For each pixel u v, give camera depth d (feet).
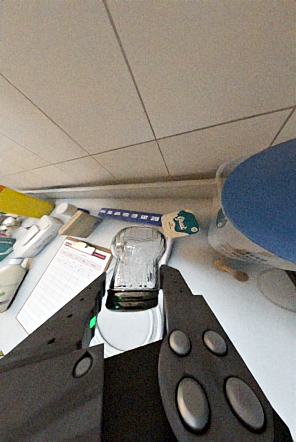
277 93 0.329
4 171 1.269
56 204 1.627
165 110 0.421
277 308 0.504
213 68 0.307
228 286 0.594
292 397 0.406
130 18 0.259
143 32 0.274
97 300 0.203
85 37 0.296
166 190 0.834
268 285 0.544
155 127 0.489
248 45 0.265
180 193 0.839
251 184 0.216
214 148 0.533
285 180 0.195
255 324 0.507
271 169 0.213
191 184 0.713
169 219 0.691
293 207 0.176
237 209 0.209
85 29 0.284
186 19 0.249
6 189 1.178
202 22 0.249
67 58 0.339
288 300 0.503
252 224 0.190
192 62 0.303
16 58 0.359
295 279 0.494
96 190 1.086
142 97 0.396
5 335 0.973
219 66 0.302
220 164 0.618
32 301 1.007
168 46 0.286
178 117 0.436
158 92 0.375
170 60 0.307
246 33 0.252
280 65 0.283
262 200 0.197
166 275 0.270
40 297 0.994
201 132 0.474
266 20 0.234
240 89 0.335
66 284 0.953
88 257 0.991
